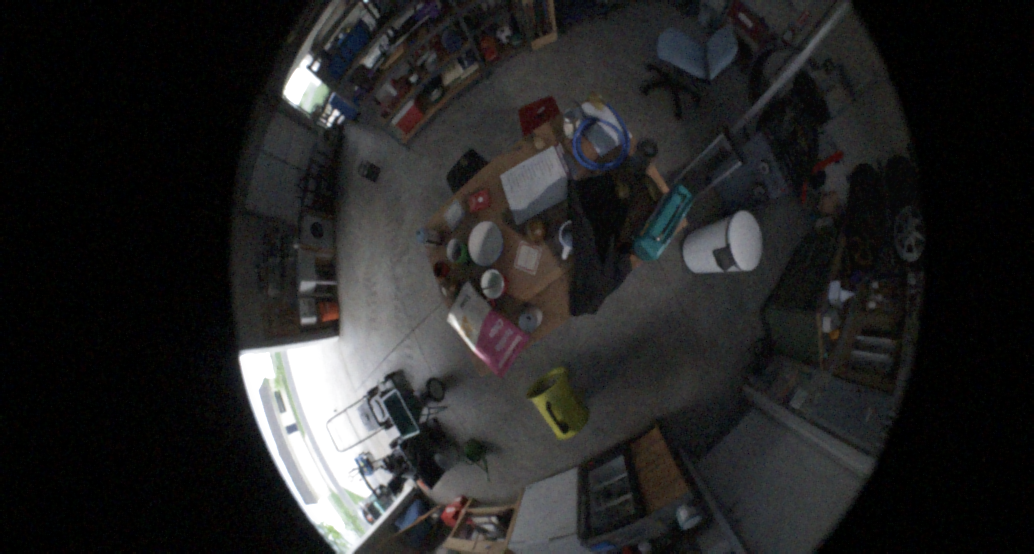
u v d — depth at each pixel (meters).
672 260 1.700
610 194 0.757
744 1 1.106
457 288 0.737
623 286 1.694
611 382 1.629
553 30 1.829
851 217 0.706
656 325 1.660
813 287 0.998
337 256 1.820
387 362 1.671
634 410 1.598
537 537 0.790
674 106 1.829
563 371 1.408
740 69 1.902
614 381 1.629
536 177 0.794
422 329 1.700
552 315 0.754
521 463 1.563
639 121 1.815
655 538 0.626
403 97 1.354
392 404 1.165
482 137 1.844
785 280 1.467
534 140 0.769
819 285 0.929
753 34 1.252
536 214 0.783
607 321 1.674
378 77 0.963
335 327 1.676
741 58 1.931
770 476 0.567
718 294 1.662
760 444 0.909
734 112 1.823
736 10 1.190
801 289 1.150
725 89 1.856
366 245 1.803
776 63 1.419
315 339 1.118
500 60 1.810
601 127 0.811
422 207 1.804
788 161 0.838
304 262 1.053
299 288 0.975
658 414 1.584
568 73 1.888
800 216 1.692
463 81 1.803
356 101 1.810
